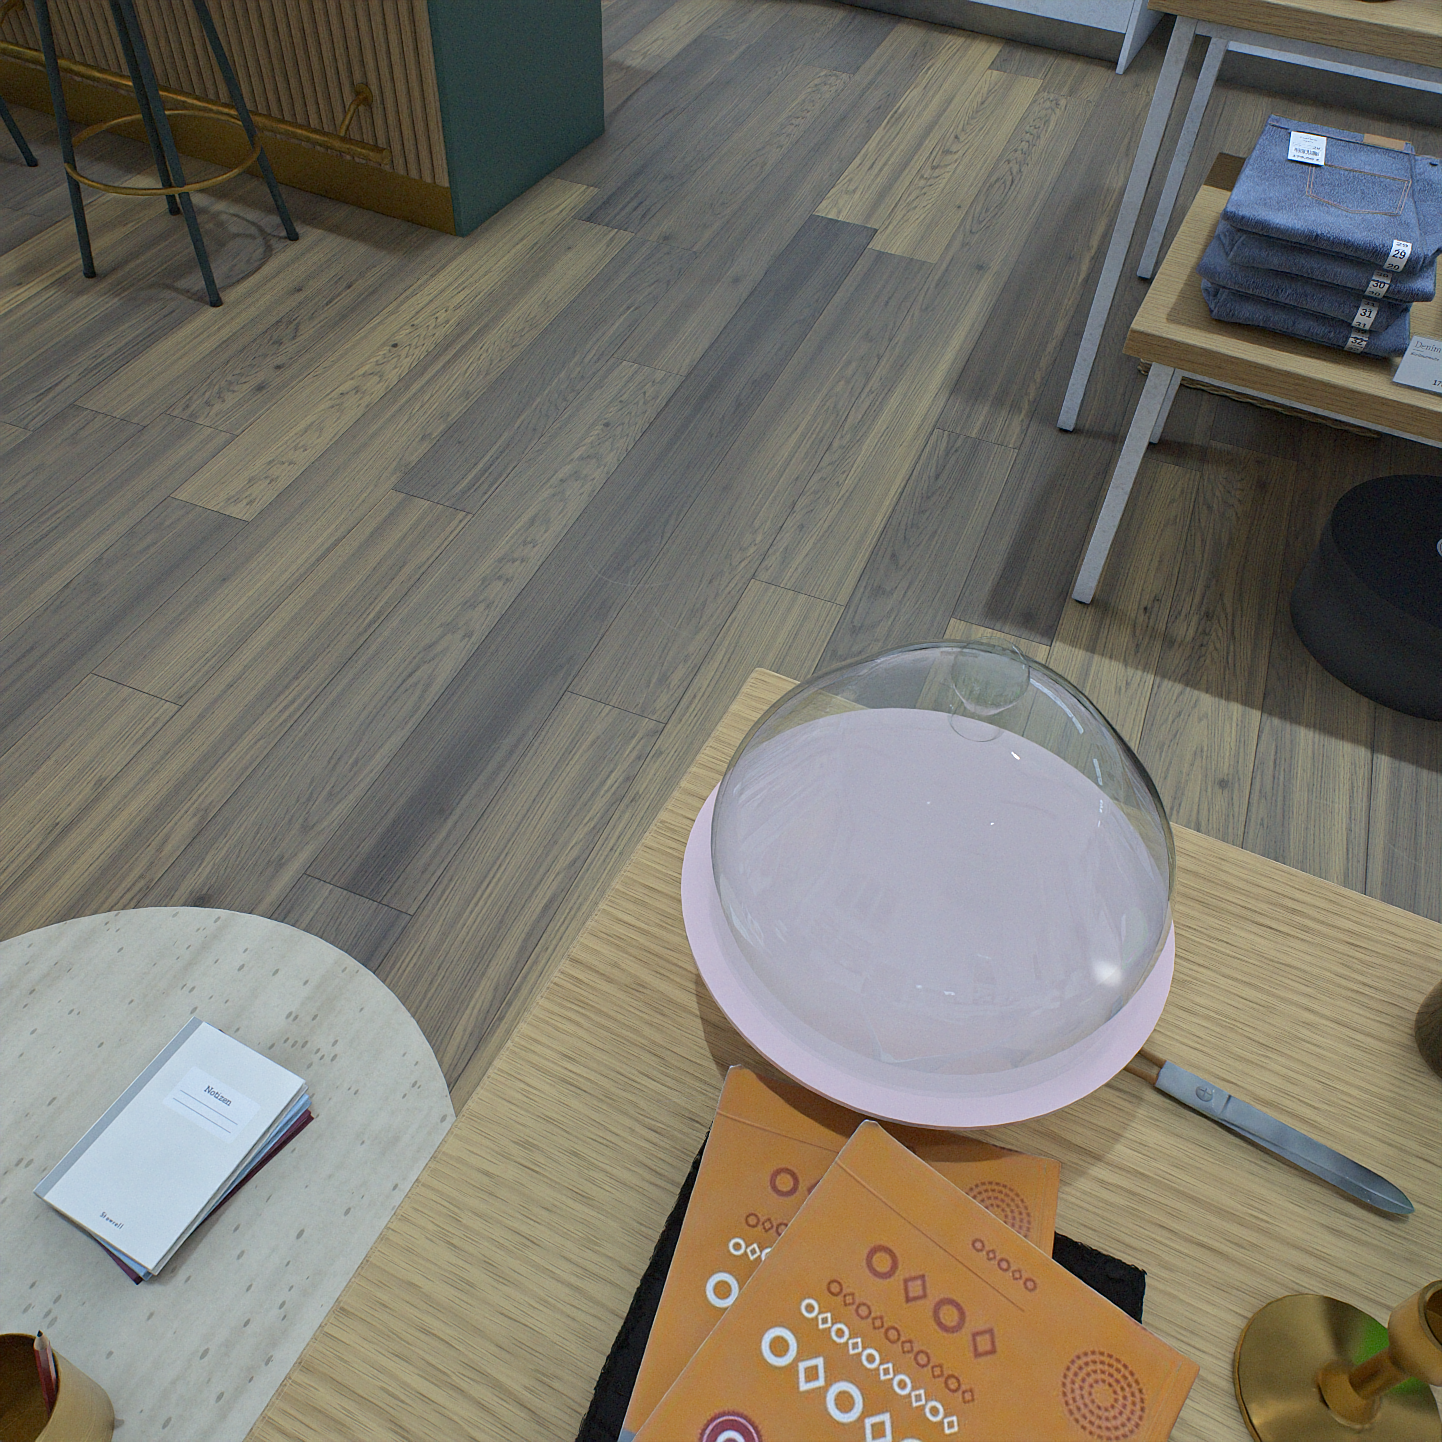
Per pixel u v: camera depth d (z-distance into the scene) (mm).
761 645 1887
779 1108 538
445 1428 502
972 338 2501
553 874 1592
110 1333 802
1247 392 1629
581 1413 508
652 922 665
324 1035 946
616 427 2245
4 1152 877
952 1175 524
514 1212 560
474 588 1944
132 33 2138
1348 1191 575
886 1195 487
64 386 2252
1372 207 1534
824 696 782
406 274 2568
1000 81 3385
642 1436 428
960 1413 439
